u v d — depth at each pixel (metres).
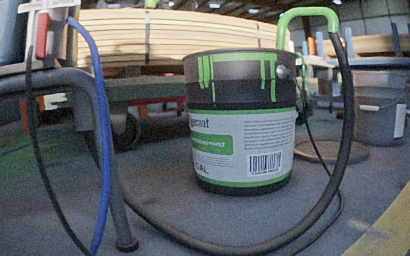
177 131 1.469
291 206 0.462
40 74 0.241
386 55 1.931
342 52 0.374
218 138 0.512
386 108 0.801
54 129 1.907
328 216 0.398
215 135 0.514
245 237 0.368
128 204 0.415
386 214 0.351
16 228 0.337
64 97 0.759
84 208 0.471
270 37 1.317
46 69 0.248
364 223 0.345
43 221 0.388
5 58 0.244
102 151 0.272
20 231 0.331
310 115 1.969
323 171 0.644
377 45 1.789
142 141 1.210
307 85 1.292
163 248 0.344
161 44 1.029
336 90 7.448
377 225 0.325
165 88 0.950
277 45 0.481
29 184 0.585
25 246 0.288
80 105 0.393
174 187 0.605
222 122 0.498
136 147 1.078
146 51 0.981
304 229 0.318
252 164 0.506
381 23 10.815
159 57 1.021
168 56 1.041
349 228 0.342
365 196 0.447
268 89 0.474
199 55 0.491
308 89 1.301
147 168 0.767
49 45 0.251
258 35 1.256
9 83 0.218
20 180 0.611
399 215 0.332
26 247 0.286
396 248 0.245
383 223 0.325
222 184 0.535
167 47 1.029
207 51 0.471
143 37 0.965
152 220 0.390
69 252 0.303
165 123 1.870
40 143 1.252
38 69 0.235
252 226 0.402
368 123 0.883
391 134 0.814
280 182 0.544
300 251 0.309
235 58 0.456
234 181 0.522
